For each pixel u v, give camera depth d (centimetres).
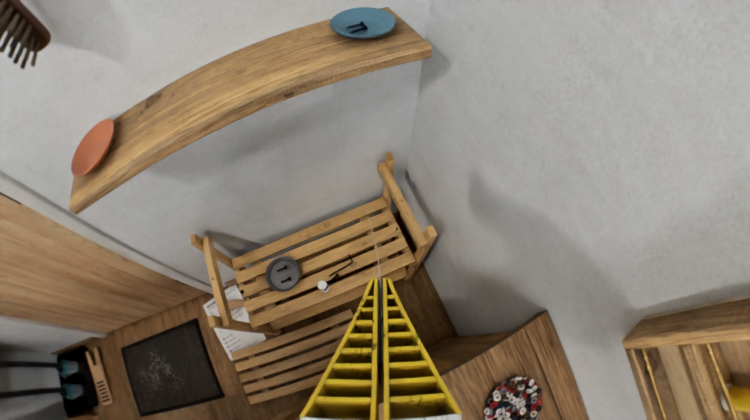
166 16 27.8
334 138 72.1
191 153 54.2
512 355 46.0
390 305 15.6
